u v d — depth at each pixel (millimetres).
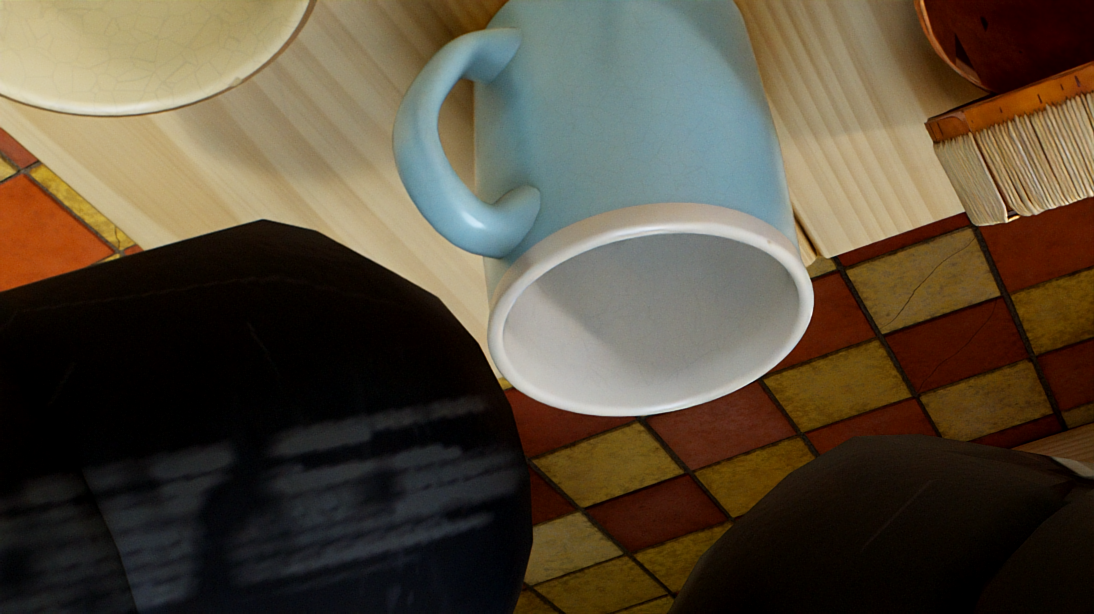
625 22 429
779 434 2235
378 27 444
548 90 422
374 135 482
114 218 483
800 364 2102
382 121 477
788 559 52
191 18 333
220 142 467
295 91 457
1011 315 2102
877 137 534
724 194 415
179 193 481
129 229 489
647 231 402
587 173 409
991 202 450
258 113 461
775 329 461
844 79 507
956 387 2222
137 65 327
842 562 51
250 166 480
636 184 407
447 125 486
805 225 569
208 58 327
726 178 418
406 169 401
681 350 478
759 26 479
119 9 333
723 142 423
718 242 486
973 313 2076
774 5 472
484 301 565
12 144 1450
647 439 2177
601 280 485
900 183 558
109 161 461
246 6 328
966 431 2328
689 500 2339
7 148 1452
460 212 400
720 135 423
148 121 452
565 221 406
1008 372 2214
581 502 2282
